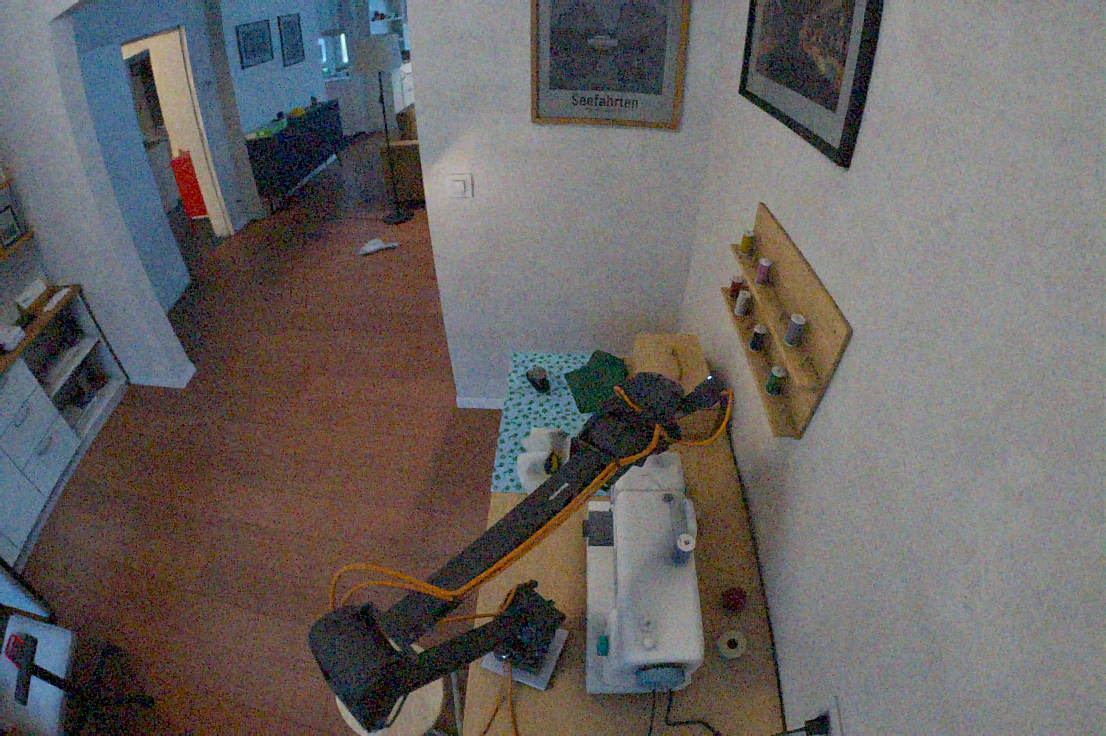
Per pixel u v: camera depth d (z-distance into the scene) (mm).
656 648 573
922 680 383
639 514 738
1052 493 268
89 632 1147
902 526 499
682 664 581
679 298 1850
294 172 4009
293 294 3024
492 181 1555
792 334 793
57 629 800
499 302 1887
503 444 1197
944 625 377
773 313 882
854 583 587
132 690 1040
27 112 1092
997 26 277
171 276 2911
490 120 1412
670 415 652
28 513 1330
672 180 1533
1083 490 231
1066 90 217
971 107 355
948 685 337
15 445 1304
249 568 1564
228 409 2204
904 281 528
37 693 593
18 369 1352
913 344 511
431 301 2947
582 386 1340
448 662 509
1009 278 339
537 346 2032
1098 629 174
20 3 717
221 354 2539
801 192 826
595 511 967
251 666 1264
